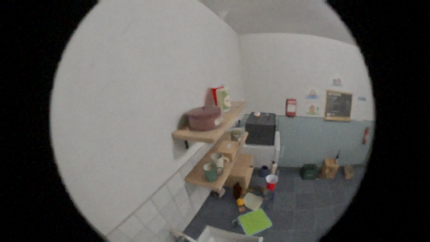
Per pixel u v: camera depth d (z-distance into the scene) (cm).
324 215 101.5
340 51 120.0
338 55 125.6
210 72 107.7
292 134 212.3
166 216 60.3
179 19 65.1
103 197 30.0
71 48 17.3
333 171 161.6
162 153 63.1
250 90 222.4
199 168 87.2
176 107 72.3
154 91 57.1
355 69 111.7
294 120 203.7
